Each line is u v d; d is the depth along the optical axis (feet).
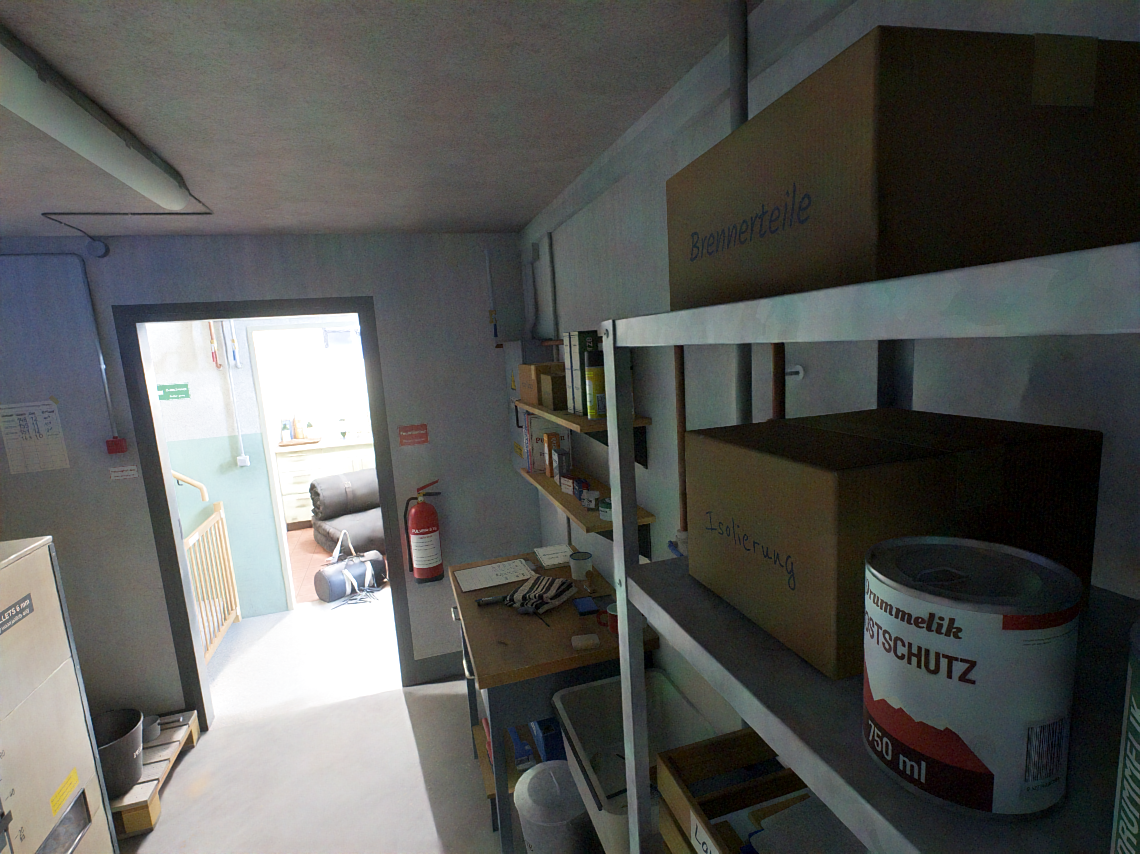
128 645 8.833
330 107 4.381
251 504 13.040
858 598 1.381
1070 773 1.077
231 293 8.617
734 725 4.409
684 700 5.137
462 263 9.536
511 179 6.591
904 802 1.036
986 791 0.981
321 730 9.148
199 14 3.114
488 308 9.757
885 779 1.090
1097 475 1.575
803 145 1.249
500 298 9.794
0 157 4.955
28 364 8.010
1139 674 0.784
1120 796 0.834
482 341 9.800
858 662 1.408
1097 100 1.149
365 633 12.236
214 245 8.472
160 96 4.027
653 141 4.590
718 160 1.608
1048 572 1.060
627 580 2.099
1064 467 1.532
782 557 1.533
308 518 19.837
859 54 1.070
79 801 6.243
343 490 17.598
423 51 3.648
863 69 1.064
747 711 1.397
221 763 8.539
